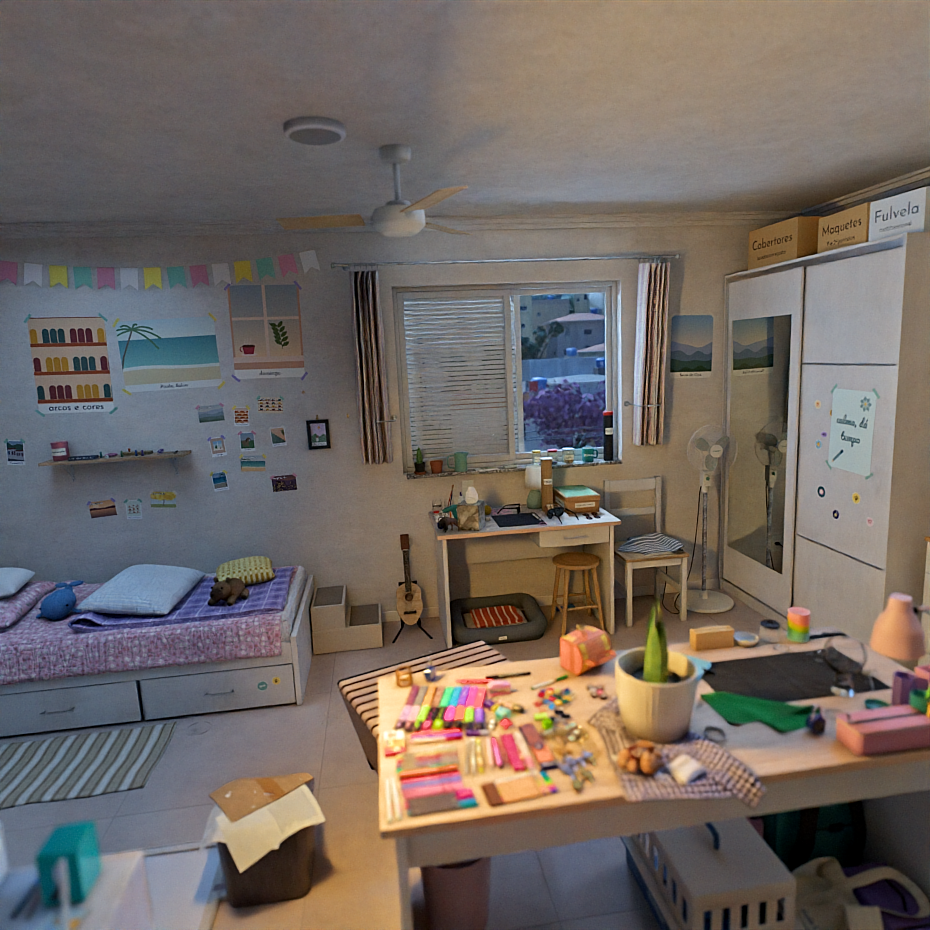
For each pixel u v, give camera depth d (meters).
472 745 1.674
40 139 2.339
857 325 3.206
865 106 2.389
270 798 2.185
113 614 3.349
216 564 4.121
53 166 2.650
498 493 4.322
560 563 3.992
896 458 2.998
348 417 4.097
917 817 1.888
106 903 1.071
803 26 1.756
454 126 2.400
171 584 3.489
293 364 3.997
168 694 3.226
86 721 3.187
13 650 3.102
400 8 1.573
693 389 4.409
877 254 3.050
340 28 1.654
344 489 4.166
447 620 3.806
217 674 3.247
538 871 2.198
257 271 3.884
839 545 3.440
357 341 3.868
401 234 2.669
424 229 3.971
